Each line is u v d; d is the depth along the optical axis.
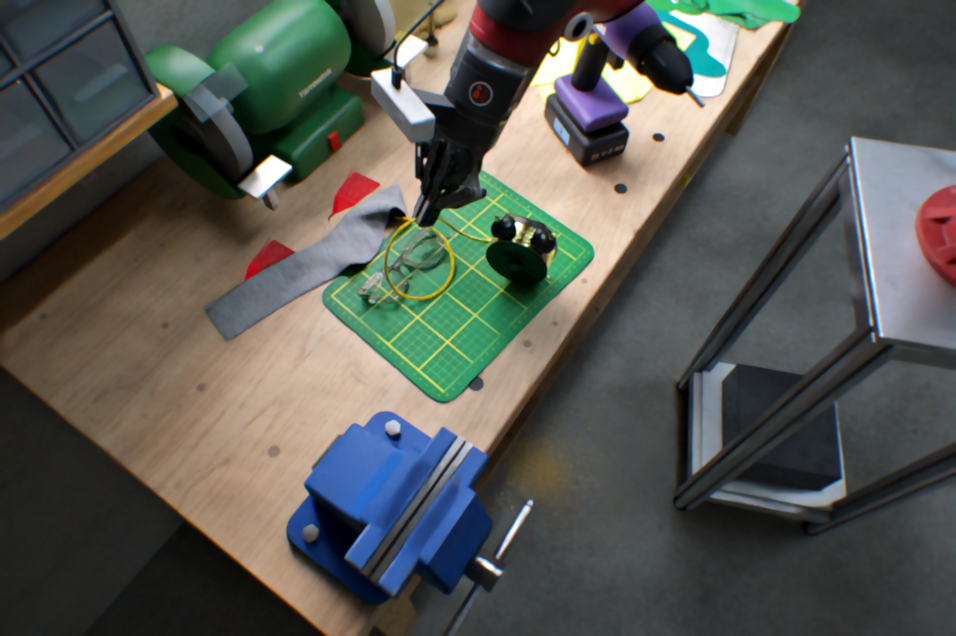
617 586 1.485
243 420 0.730
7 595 1.135
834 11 2.566
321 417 0.734
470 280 0.827
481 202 0.892
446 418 0.735
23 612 1.197
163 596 1.458
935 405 1.724
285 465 0.705
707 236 1.995
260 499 0.686
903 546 1.540
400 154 0.938
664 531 1.548
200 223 0.870
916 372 1.772
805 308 1.870
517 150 0.946
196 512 0.678
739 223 2.023
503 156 0.939
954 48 2.463
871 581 1.499
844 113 2.277
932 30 2.515
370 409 0.739
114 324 0.790
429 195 0.752
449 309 0.805
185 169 0.848
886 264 0.864
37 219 0.818
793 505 1.446
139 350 0.772
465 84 0.621
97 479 1.184
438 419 0.735
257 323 0.794
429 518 0.557
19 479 1.019
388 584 0.530
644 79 1.021
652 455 1.642
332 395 0.747
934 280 0.852
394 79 0.629
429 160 0.738
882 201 0.919
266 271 0.827
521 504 1.575
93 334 0.782
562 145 0.952
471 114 0.663
